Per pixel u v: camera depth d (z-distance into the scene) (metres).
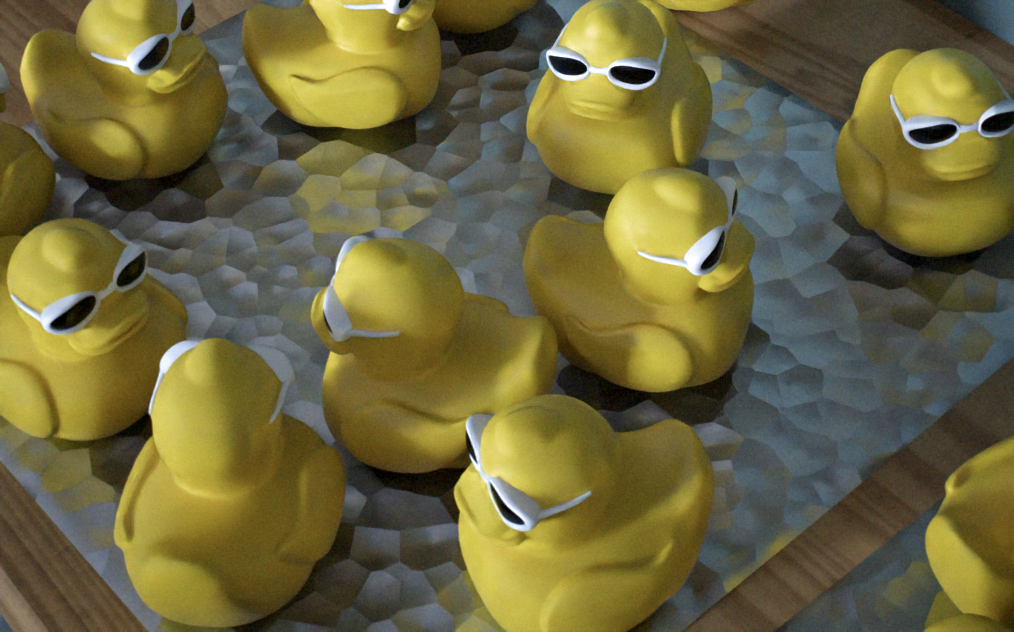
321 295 0.646
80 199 0.768
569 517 0.568
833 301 0.703
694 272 0.637
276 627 0.606
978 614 0.544
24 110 0.814
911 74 0.691
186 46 0.753
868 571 0.611
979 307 0.697
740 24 0.834
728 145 0.773
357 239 0.647
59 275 0.633
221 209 0.759
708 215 0.641
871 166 0.709
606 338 0.654
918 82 0.687
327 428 0.669
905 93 0.690
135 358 0.658
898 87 0.696
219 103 0.777
